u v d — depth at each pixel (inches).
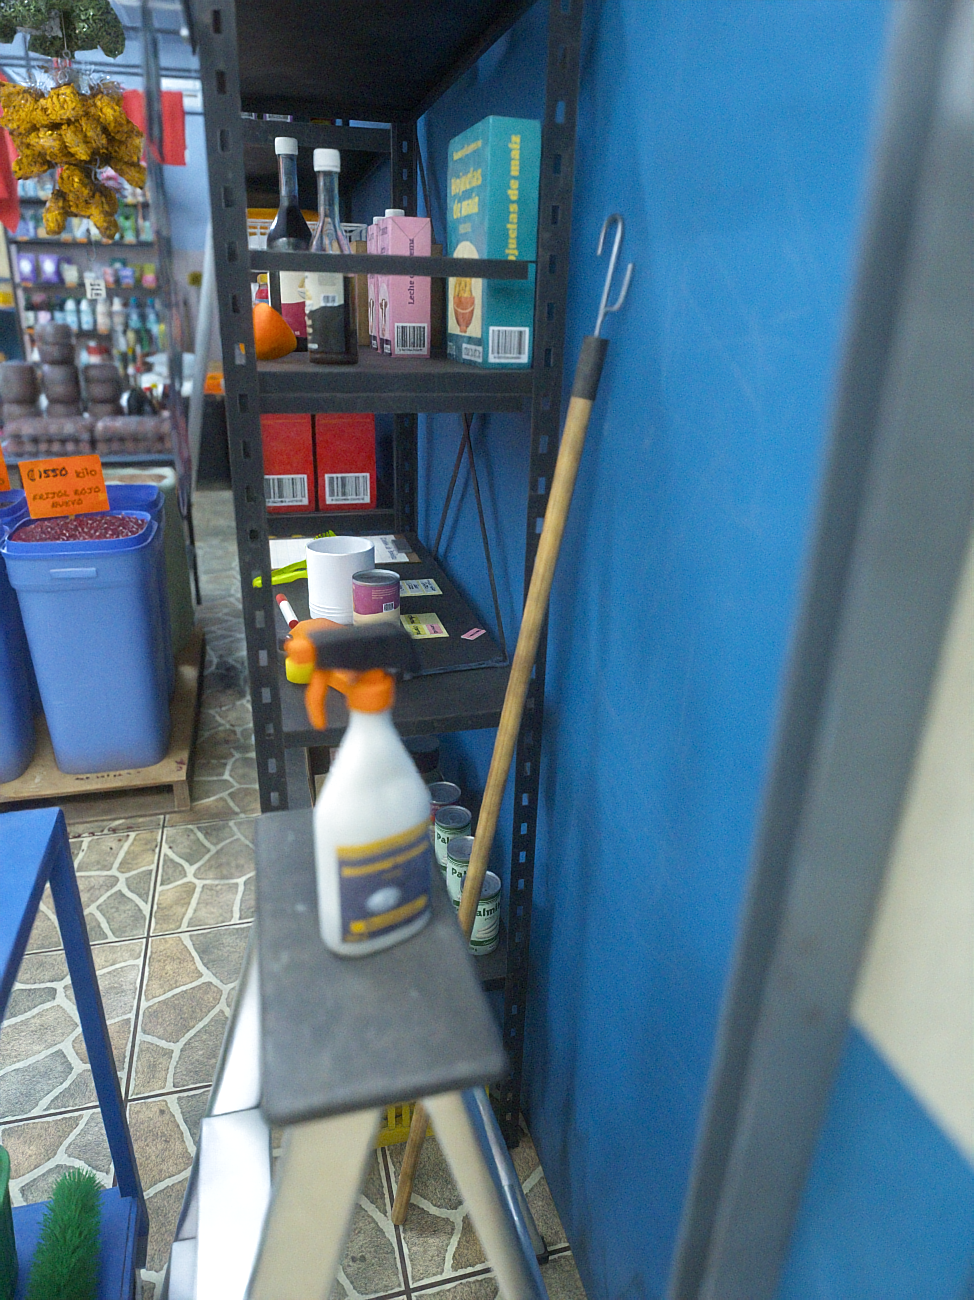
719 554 28.82
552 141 34.80
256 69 54.00
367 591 50.29
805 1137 15.45
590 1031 45.18
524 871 49.00
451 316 45.22
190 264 285.73
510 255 39.06
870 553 10.80
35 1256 40.43
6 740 88.58
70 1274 39.59
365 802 24.34
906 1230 13.40
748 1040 15.63
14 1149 56.33
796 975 13.57
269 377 36.75
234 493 36.71
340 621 55.39
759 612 26.73
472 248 40.57
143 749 92.88
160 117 28.24
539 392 38.66
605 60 34.31
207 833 90.83
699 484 29.76
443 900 28.81
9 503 102.39
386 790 24.63
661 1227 37.73
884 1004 13.62
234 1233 33.87
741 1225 16.02
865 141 20.50
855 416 11.24
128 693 89.73
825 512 11.69
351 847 24.44
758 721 27.25
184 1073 62.65
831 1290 15.50
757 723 27.32
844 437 11.32
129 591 85.74
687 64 28.20
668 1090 36.00
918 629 11.50
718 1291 16.75
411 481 76.46
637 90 31.83
